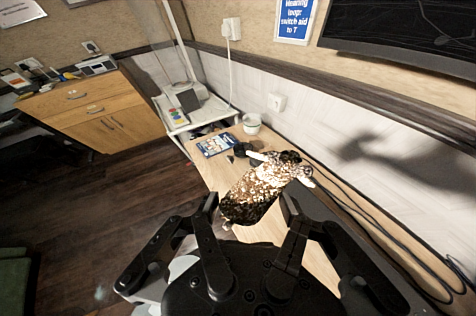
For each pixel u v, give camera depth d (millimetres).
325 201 468
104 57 928
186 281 67
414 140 290
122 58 1193
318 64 377
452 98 209
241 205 133
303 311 52
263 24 442
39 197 1340
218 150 665
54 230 1091
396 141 322
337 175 561
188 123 925
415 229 386
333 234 88
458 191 262
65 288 815
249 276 68
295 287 62
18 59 921
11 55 886
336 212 440
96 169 1505
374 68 280
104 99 1092
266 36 463
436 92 223
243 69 699
